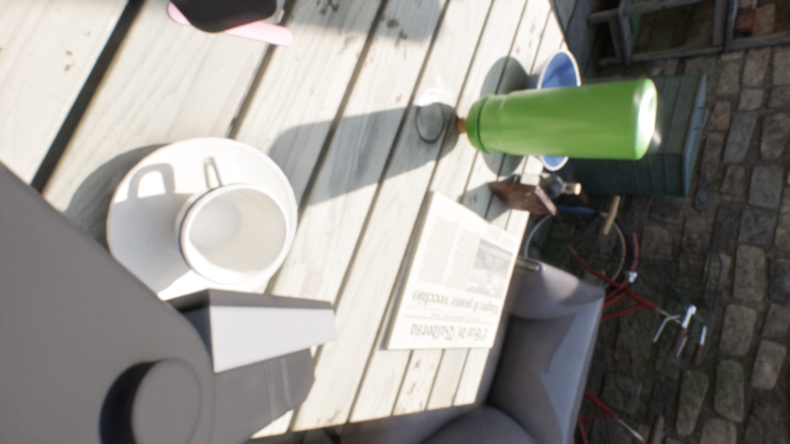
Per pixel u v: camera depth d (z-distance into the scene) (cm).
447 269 47.0
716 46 247.7
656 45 282.3
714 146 229.1
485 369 111.2
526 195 50.0
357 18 31.6
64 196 19.3
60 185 19.1
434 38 39.9
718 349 190.5
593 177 236.5
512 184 50.3
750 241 200.0
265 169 26.0
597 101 31.5
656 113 199.4
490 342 59.9
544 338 118.0
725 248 205.4
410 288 41.7
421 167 41.1
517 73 54.7
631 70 286.2
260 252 24.1
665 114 196.4
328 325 5.4
